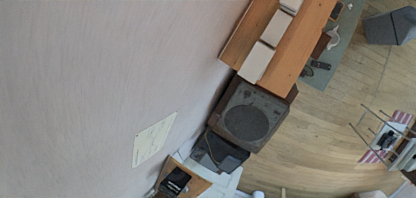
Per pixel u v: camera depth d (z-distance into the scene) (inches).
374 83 61.66
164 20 7.23
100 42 3.28
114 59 4.18
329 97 62.02
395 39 45.74
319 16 20.19
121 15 4.28
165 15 7.17
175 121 13.78
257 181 46.46
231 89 32.37
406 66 61.74
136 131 5.85
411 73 59.99
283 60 18.92
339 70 65.38
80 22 2.16
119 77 4.55
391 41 48.30
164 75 8.95
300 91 63.90
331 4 20.53
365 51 66.78
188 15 9.37
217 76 24.78
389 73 62.10
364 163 44.81
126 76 5.10
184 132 19.61
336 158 49.83
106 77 3.59
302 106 61.68
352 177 41.23
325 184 42.00
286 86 17.96
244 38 19.91
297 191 41.40
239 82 31.51
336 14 42.70
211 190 24.44
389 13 48.80
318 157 51.44
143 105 6.90
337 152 51.32
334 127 56.87
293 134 57.39
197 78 15.86
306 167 49.47
